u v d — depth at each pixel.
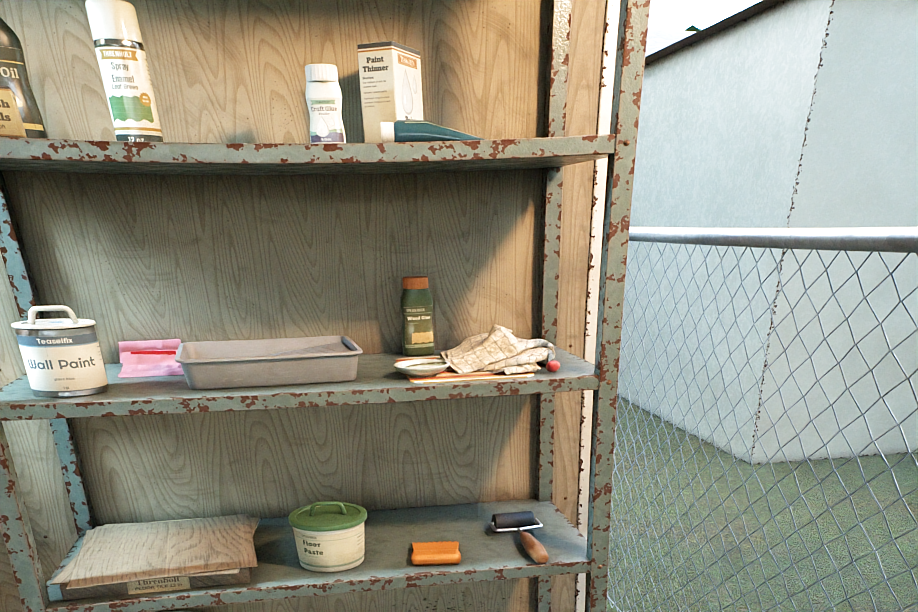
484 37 1.595
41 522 1.831
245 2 1.529
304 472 1.866
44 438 1.763
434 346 1.796
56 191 1.596
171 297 1.687
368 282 1.726
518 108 1.645
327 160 1.267
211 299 1.698
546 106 1.634
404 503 1.930
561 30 1.577
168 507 1.856
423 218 1.694
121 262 1.652
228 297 1.701
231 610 1.976
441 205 1.690
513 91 1.634
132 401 1.363
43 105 1.546
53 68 1.529
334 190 1.653
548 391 1.453
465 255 1.732
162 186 1.613
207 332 1.722
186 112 1.575
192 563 1.557
